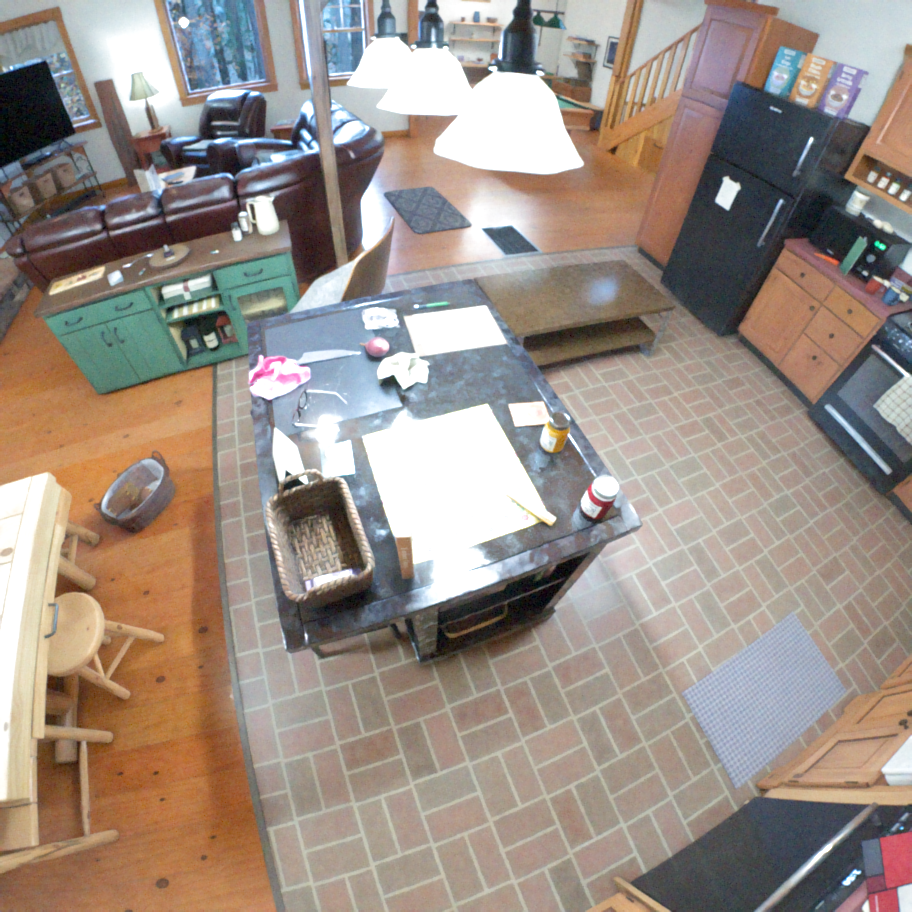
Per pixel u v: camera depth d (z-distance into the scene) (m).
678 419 2.537
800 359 2.561
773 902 0.618
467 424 1.228
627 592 1.857
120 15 3.648
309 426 1.160
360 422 1.220
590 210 4.508
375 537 1.004
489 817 1.296
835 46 1.984
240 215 2.231
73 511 1.965
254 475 2.178
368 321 1.507
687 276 3.175
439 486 1.098
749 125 2.223
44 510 1.182
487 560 0.979
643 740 1.459
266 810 1.264
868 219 2.129
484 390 1.315
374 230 3.930
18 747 0.766
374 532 1.012
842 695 1.502
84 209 2.074
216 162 4.399
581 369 2.775
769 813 1.045
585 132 7.075
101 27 3.651
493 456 1.162
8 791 0.679
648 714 1.522
